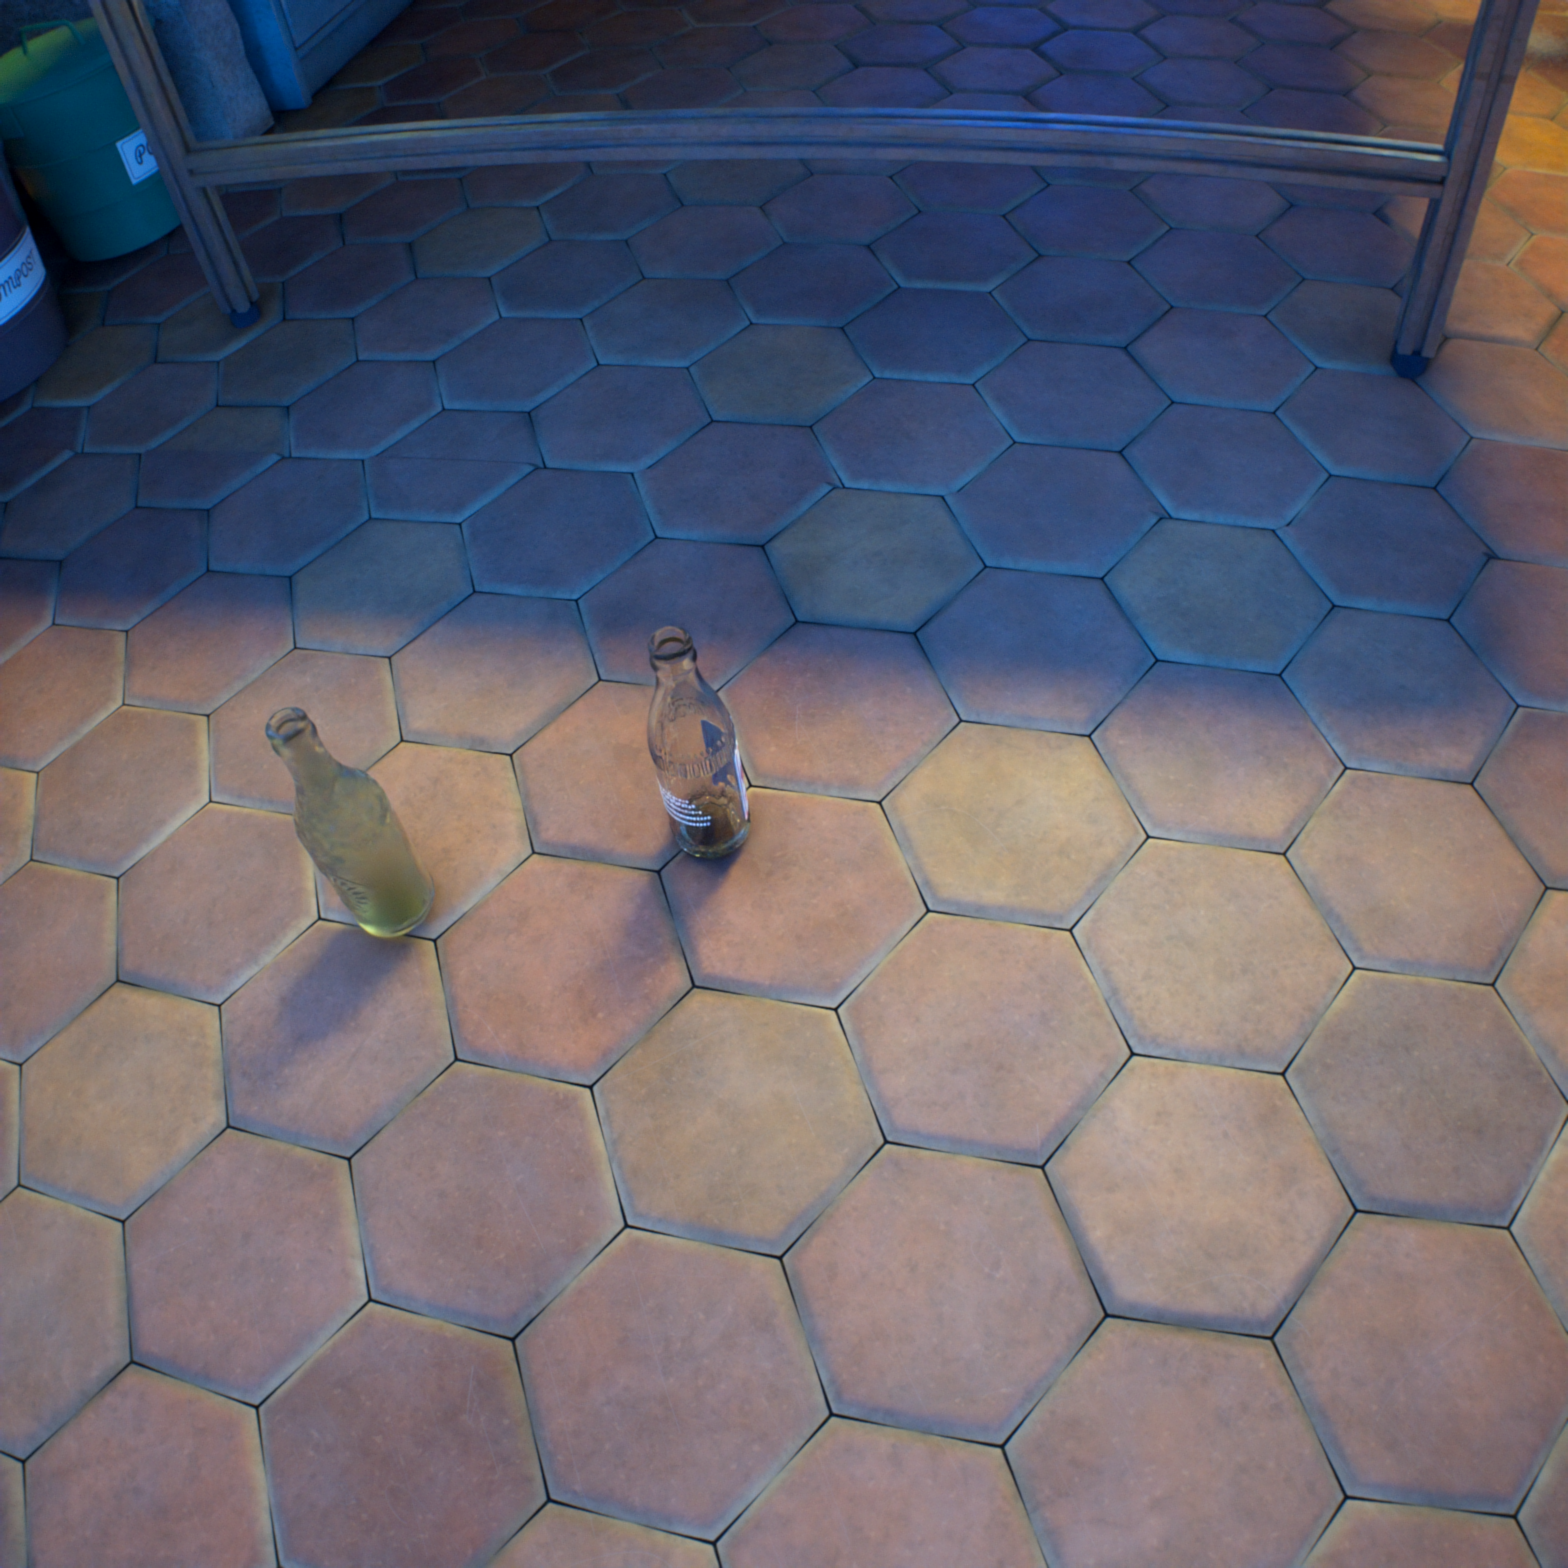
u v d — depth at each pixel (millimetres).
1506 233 1229
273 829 913
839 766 891
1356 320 1149
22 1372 682
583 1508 628
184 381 1303
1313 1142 693
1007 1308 659
